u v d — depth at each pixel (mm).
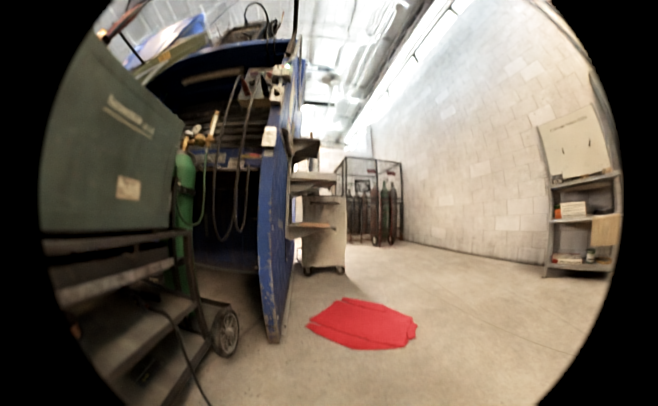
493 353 228
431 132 2794
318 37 2912
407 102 3503
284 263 1071
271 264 616
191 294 358
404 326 683
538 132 681
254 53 799
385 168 4923
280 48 798
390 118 4468
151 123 231
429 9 1525
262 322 728
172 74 673
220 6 1597
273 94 645
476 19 789
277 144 700
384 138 4940
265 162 654
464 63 1534
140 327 121
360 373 393
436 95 2454
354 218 5281
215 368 291
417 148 3313
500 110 1197
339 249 1647
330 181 1234
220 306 601
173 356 177
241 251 1501
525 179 987
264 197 639
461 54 1507
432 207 2845
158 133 269
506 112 1108
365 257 2391
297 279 1491
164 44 542
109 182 121
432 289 1089
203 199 577
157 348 160
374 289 1261
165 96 845
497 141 1366
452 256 1921
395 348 521
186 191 504
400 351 492
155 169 282
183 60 613
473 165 1857
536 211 821
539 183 782
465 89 1721
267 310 582
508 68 796
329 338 643
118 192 151
